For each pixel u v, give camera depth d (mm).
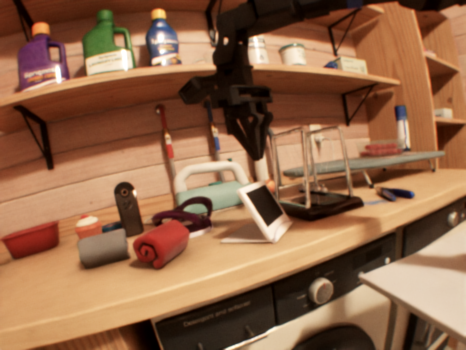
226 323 417
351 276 512
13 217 742
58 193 793
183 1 741
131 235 602
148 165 896
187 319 389
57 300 296
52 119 724
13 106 508
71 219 810
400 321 658
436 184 599
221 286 317
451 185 555
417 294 272
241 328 430
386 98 1075
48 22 627
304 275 459
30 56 541
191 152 941
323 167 671
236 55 317
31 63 548
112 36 615
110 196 864
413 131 996
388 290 300
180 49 845
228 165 720
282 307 454
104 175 846
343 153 484
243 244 403
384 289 306
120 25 745
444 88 1095
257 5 247
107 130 816
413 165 1052
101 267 406
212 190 705
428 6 210
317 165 768
